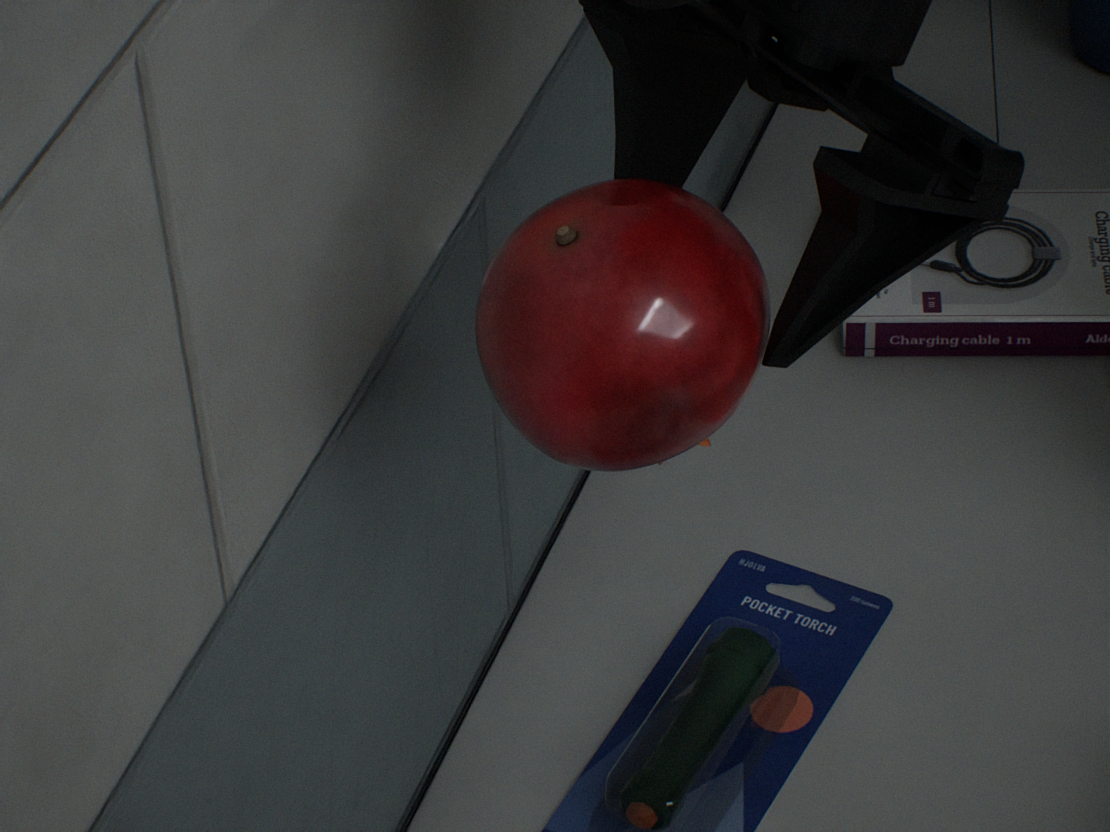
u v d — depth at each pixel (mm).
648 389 925
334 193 1008
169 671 958
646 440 938
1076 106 1546
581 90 1244
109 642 910
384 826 1196
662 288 922
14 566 838
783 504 1342
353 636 1116
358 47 1002
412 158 1072
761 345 951
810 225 1485
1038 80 1564
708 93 1000
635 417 931
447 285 1136
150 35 852
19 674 855
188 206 900
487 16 1116
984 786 1218
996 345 1402
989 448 1363
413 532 1157
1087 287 1406
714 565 1316
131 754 943
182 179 892
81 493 870
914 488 1346
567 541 1331
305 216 988
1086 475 1347
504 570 1279
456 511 1201
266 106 940
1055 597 1293
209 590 976
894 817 1208
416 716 1206
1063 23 1600
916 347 1405
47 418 839
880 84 927
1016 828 1201
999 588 1298
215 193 916
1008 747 1232
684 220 937
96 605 895
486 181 1154
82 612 887
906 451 1364
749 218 1491
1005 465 1354
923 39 1595
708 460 1365
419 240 1096
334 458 1059
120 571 907
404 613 1166
